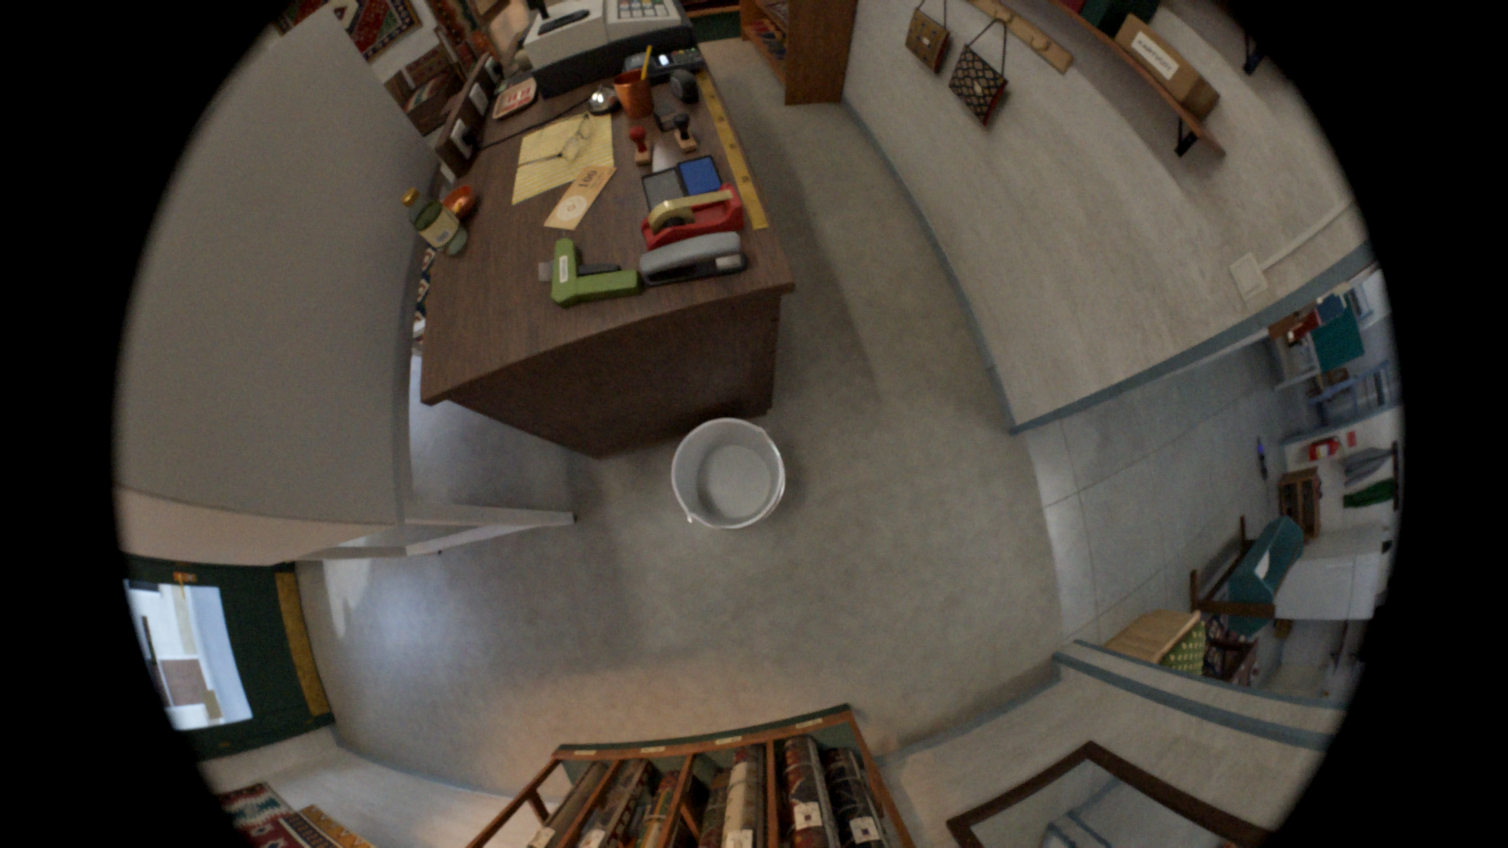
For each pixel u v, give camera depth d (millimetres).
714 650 1295
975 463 1397
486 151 634
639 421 1057
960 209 1267
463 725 1210
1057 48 453
